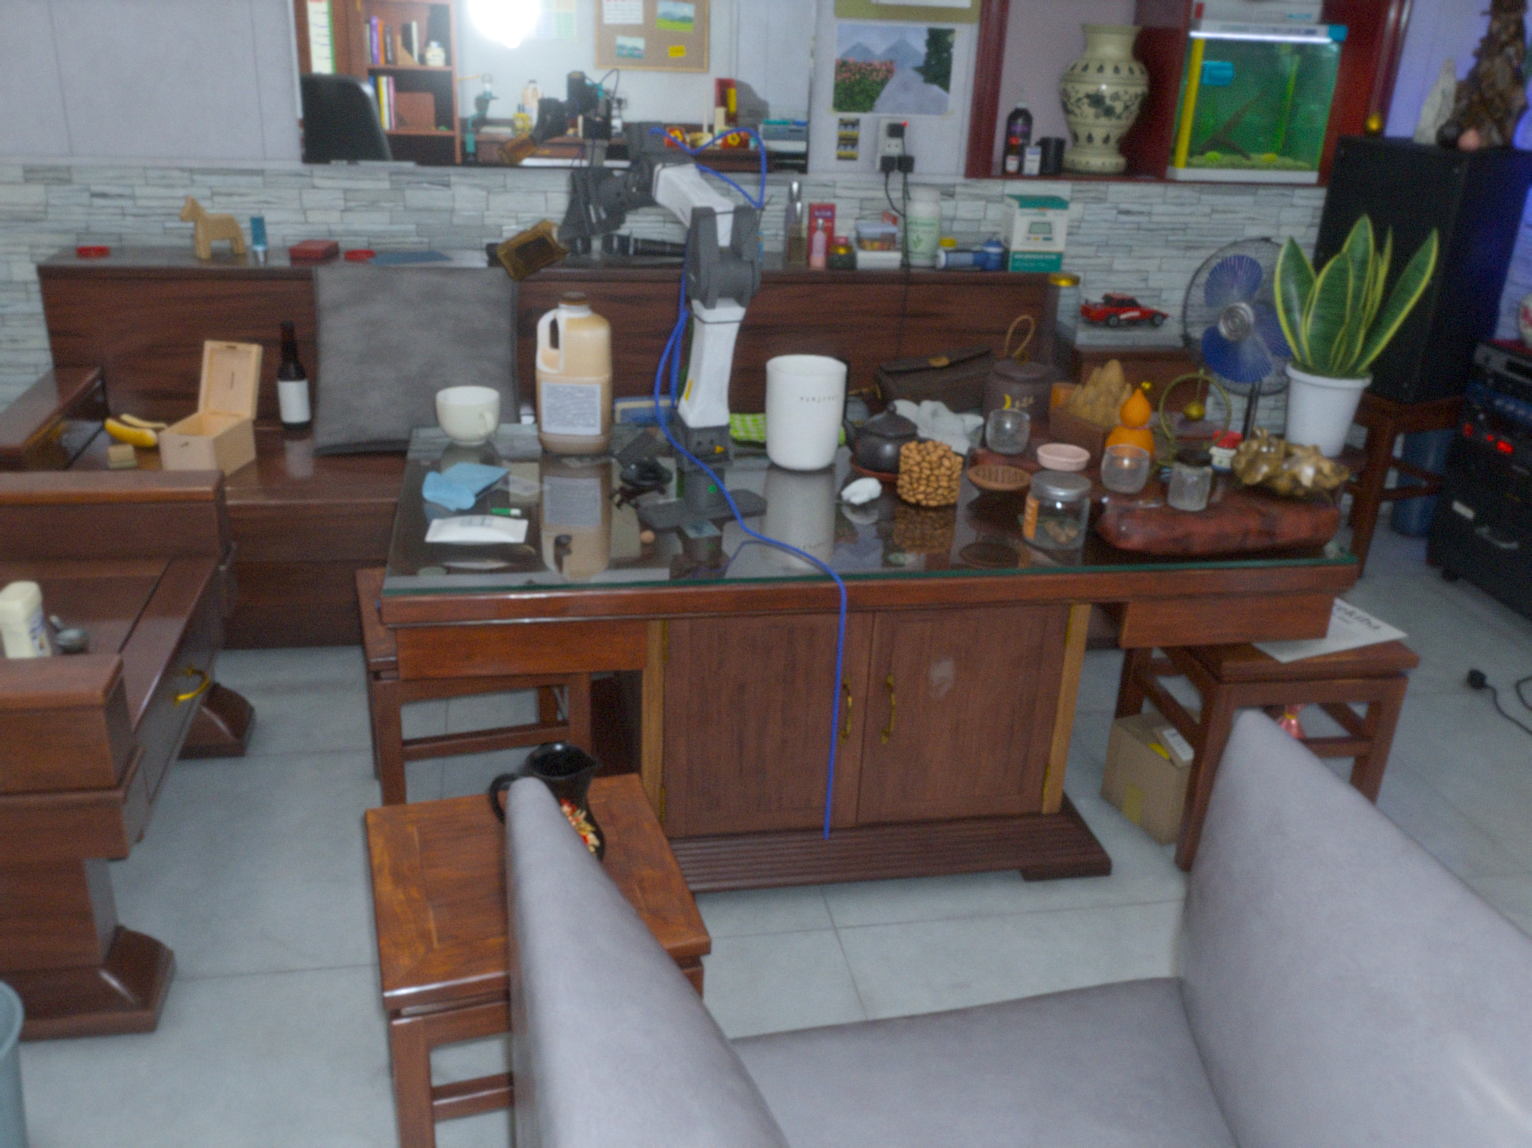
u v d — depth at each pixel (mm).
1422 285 2602
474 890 1462
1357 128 3384
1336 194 3308
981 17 3103
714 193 1914
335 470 2677
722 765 2066
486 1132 1651
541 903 918
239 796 2298
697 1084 809
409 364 2730
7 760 1609
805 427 2216
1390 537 3681
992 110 3194
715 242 1846
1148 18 3362
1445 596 3319
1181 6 3197
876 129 3173
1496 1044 867
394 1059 1349
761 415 2513
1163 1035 1197
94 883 1726
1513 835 2351
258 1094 1691
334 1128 1646
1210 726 2102
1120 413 2098
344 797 2309
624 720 2387
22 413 2543
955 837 2164
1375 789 2201
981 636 2055
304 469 2675
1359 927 987
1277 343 2870
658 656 1970
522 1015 895
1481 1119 841
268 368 2928
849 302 3096
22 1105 1510
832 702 2056
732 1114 804
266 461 2709
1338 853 1045
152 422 2908
